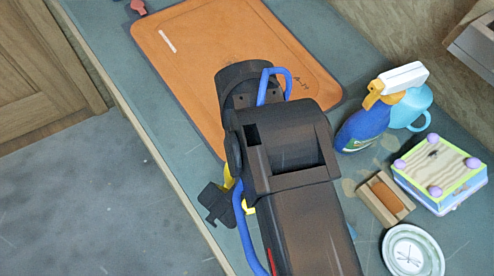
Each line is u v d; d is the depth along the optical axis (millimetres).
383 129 582
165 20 754
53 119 1537
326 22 805
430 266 558
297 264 201
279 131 224
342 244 209
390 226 572
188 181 596
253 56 730
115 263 1310
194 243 1366
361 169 638
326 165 220
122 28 739
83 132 1543
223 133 637
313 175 217
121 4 770
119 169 1479
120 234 1358
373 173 636
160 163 606
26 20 1120
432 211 568
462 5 591
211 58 717
